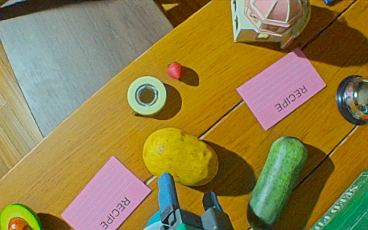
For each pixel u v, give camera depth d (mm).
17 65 784
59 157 478
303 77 492
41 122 768
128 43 791
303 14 447
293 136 484
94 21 797
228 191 475
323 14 507
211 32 500
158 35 794
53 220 467
